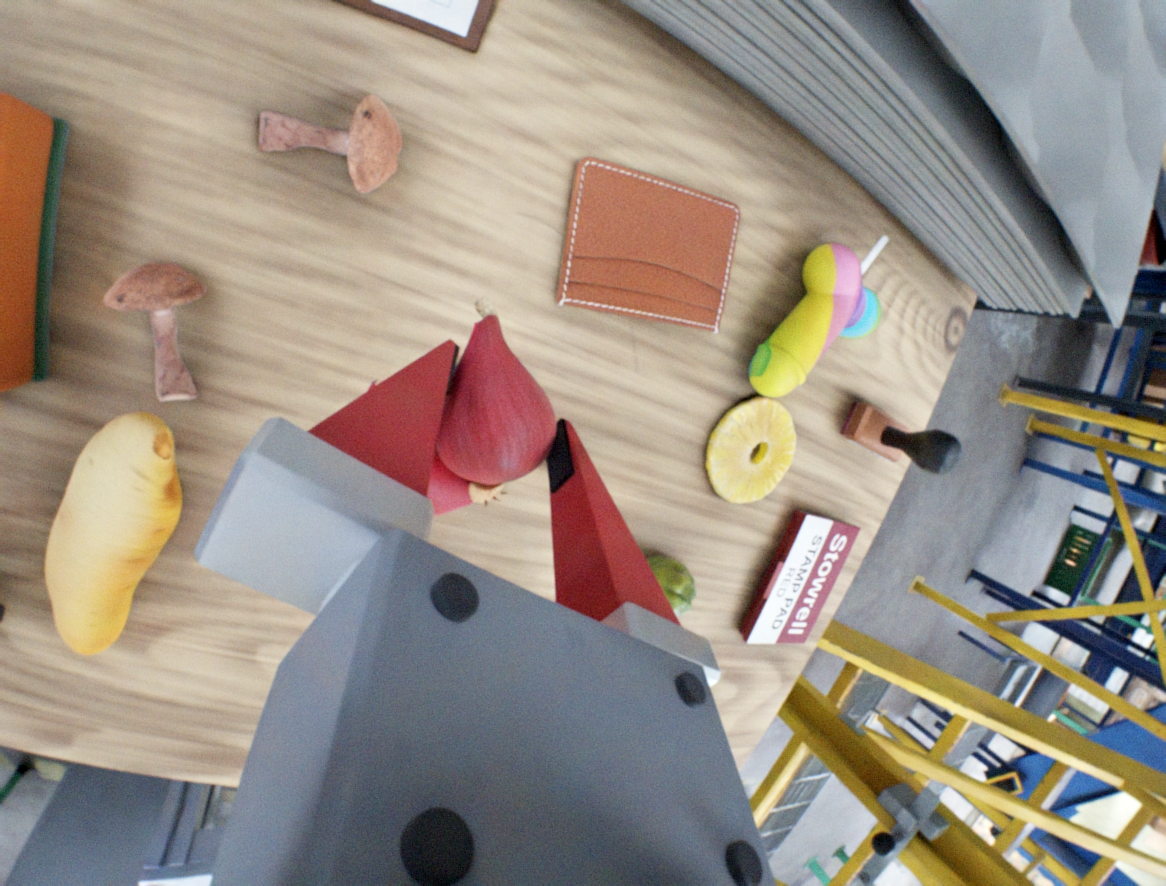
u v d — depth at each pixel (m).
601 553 0.115
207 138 0.165
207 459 0.201
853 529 0.360
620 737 0.058
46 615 0.186
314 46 0.169
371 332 0.213
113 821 0.818
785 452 0.316
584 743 0.053
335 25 0.169
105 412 0.178
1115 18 0.181
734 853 0.053
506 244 0.223
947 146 0.194
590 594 0.110
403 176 0.198
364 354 0.214
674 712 0.069
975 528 2.163
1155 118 0.223
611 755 0.055
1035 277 0.261
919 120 0.188
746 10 0.166
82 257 0.159
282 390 0.205
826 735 0.650
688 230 0.249
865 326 0.279
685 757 0.063
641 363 0.267
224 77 0.160
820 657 1.925
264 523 0.063
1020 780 1.943
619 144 0.227
